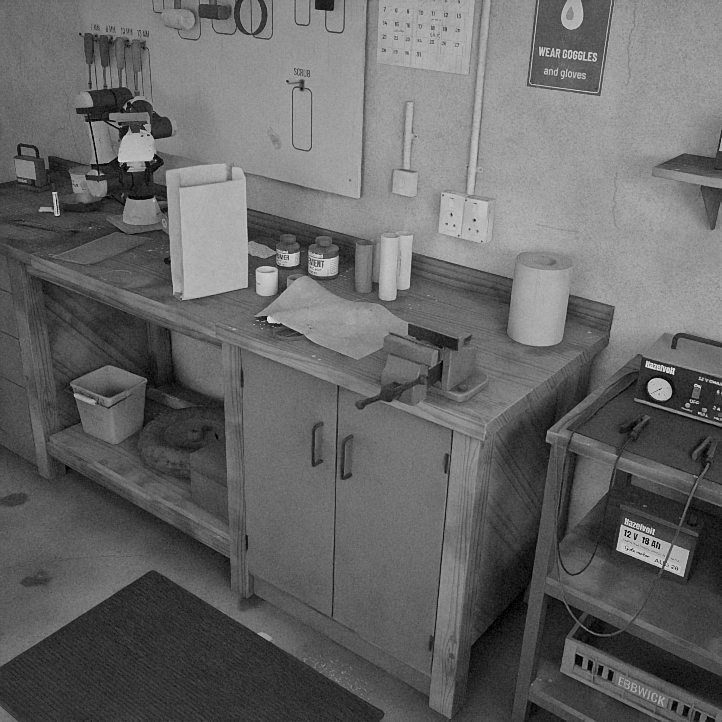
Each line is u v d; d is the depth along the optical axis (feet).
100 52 9.971
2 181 12.595
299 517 7.750
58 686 7.566
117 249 8.982
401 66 7.958
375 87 8.202
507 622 8.490
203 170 7.712
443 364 6.230
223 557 9.228
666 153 6.772
